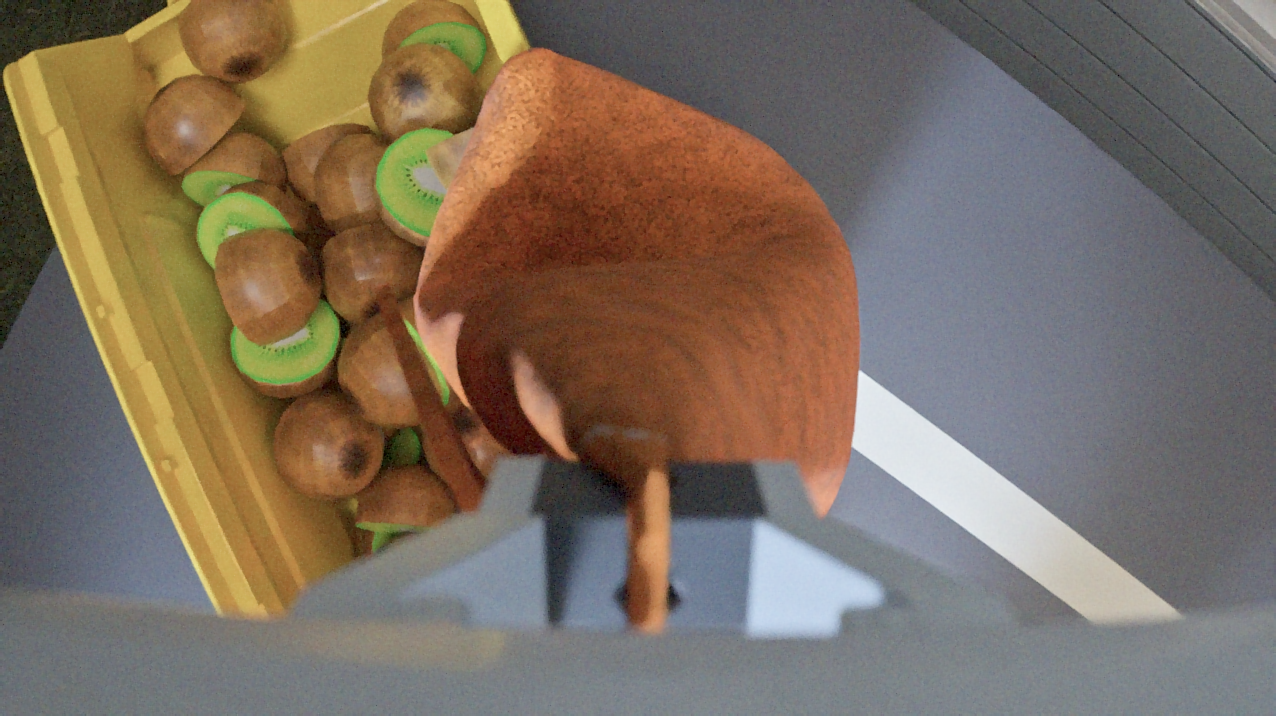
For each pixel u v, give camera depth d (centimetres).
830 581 7.2
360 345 38.7
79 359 50.5
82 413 50.7
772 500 8.5
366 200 41.9
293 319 38.4
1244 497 48.5
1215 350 48.0
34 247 131.1
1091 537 49.1
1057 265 48.1
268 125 47.6
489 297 19.7
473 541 7.4
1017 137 47.7
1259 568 48.8
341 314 41.9
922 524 49.4
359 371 38.4
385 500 41.3
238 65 40.8
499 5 31.6
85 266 32.6
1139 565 49.1
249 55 40.7
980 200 48.0
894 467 49.2
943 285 48.4
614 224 29.9
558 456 12.6
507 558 7.7
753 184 31.0
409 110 39.9
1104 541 49.0
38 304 50.4
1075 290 48.1
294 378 40.5
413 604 6.3
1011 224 48.0
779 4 47.7
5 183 130.6
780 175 31.3
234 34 39.6
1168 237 47.7
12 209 130.9
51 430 50.9
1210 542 48.8
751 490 8.7
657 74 48.2
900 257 48.4
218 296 42.7
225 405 39.0
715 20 47.9
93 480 51.0
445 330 23.0
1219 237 110.1
